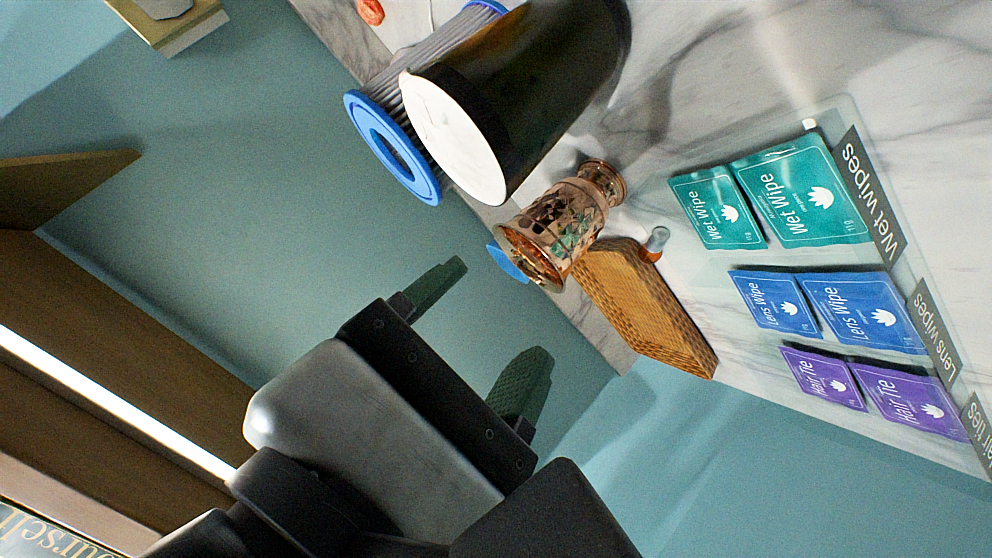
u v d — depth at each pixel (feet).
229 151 1.274
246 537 0.258
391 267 1.501
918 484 1.650
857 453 1.882
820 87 0.491
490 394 0.590
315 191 1.381
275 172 1.329
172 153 1.217
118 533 0.683
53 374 0.763
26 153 1.090
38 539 1.134
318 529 0.251
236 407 1.171
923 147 0.460
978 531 1.442
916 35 0.394
